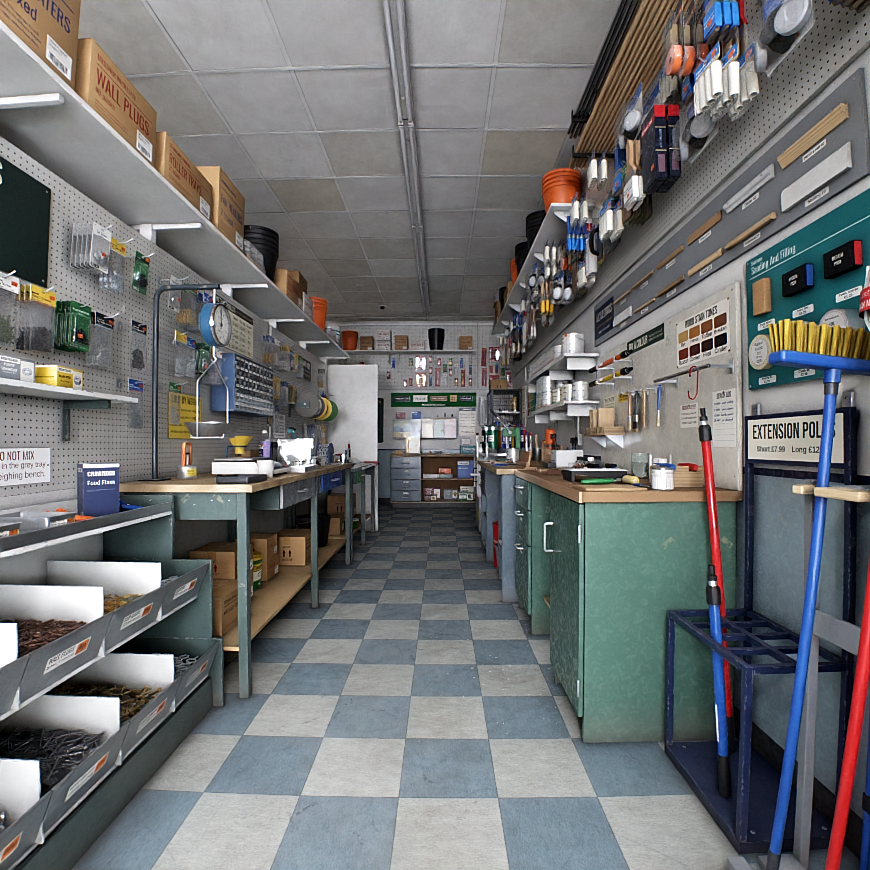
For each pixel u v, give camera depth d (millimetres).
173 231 2372
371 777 1508
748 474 1603
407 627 2795
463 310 7988
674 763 1542
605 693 1682
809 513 1106
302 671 2238
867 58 1118
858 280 1169
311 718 1844
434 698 2000
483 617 2956
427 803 1394
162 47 2563
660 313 2322
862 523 1177
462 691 2057
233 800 1394
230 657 2376
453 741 1701
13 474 1516
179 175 2045
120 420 2068
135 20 2377
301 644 2547
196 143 3450
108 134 1596
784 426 1425
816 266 1308
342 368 5945
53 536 1314
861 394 1180
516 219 4724
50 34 1312
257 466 2490
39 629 1259
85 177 1857
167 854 1189
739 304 1677
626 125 2056
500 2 2323
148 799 1385
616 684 1682
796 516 1413
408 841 1252
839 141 1209
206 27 2445
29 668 1060
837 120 1200
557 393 3694
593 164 2517
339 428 5940
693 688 1679
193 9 2331
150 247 2274
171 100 2990
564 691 2048
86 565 1631
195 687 1811
